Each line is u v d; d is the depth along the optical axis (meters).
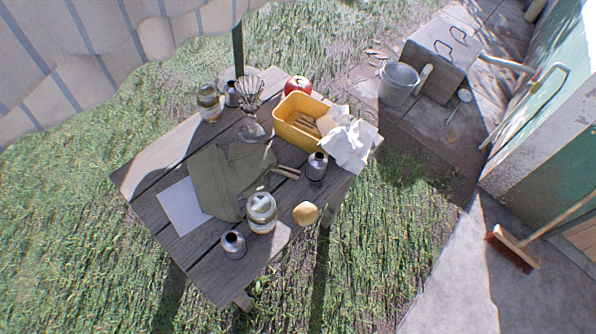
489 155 1.604
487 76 2.137
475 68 2.174
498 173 1.348
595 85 0.795
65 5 0.363
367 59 2.007
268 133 0.738
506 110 1.914
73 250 1.070
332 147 0.652
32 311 0.902
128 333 0.935
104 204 1.190
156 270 1.085
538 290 1.176
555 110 0.961
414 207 1.375
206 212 0.588
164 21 0.585
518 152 1.197
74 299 0.964
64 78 0.464
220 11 0.687
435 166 1.532
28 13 0.341
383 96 1.723
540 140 1.081
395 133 1.630
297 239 1.232
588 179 0.997
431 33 1.787
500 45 2.530
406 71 1.708
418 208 1.375
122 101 1.564
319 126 0.729
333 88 1.783
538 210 1.282
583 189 1.038
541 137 1.070
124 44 0.566
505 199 1.405
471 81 2.051
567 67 1.028
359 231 1.280
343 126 0.675
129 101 1.544
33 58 0.389
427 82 1.799
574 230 1.271
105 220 1.167
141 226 1.178
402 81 1.767
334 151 0.651
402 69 1.715
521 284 1.190
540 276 1.218
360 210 1.338
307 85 0.756
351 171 0.699
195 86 1.653
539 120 1.085
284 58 1.906
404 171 1.489
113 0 0.432
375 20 2.363
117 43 0.480
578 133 0.936
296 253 1.197
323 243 1.233
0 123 0.444
